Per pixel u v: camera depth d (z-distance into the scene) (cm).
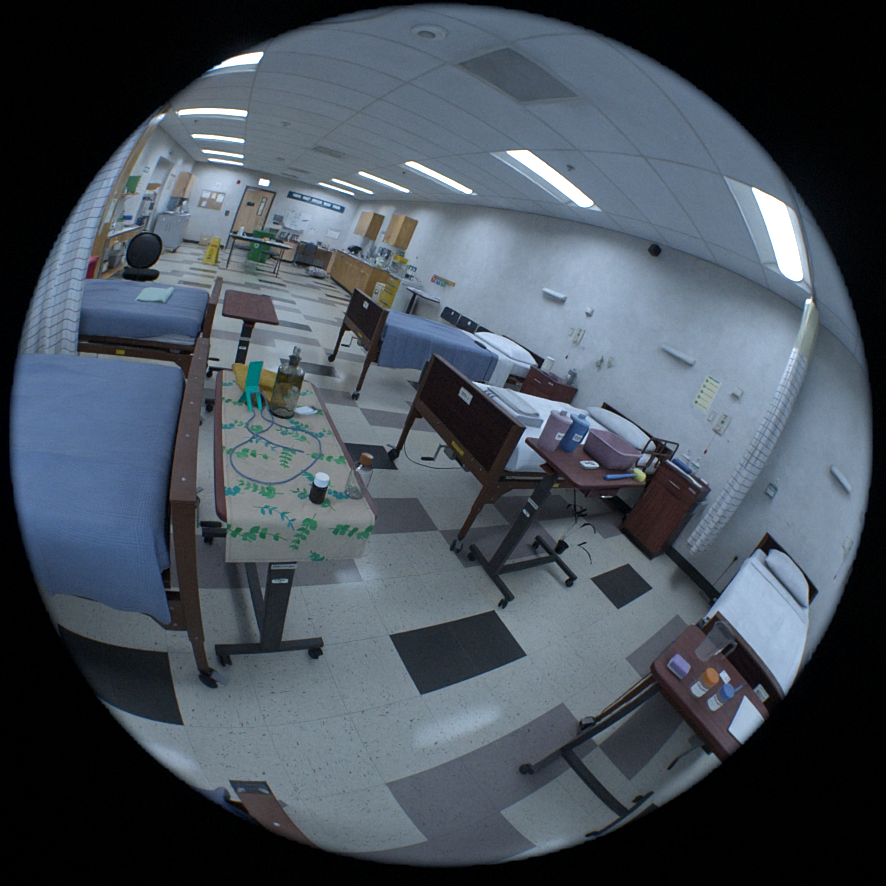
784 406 198.3
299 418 112.0
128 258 247.7
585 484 154.0
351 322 370.6
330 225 1091.5
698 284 297.1
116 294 169.8
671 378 324.4
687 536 296.3
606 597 222.8
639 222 303.8
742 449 261.0
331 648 129.4
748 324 255.7
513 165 319.6
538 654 163.1
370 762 91.4
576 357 420.3
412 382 453.6
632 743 119.1
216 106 248.9
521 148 260.9
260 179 889.7
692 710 61.8
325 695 109.9
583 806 83.3
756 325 248.6
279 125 356.9
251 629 120.5
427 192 626.8
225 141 477.4
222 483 74.1
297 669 114.7
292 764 79.4
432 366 246.4
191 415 81.4
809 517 194.9
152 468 75.0
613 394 378.3
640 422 350.4
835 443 176.6
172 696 78.2
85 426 71.4
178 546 63.0
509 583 205.2
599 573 245.6
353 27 97.3
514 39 95.6
